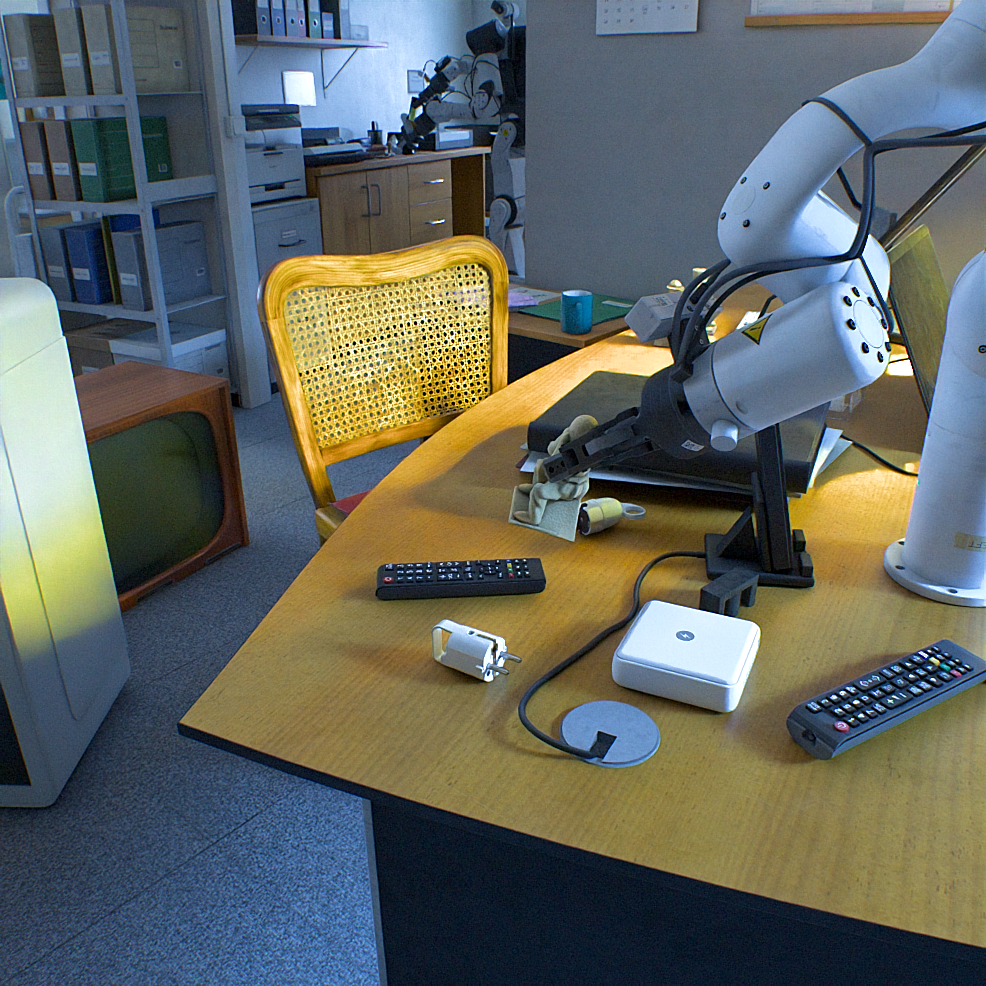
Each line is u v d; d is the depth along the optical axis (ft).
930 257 4.434
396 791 1.988
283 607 2.692
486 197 18.164
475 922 2.574
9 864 4.848
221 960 4.321
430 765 2.065
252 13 11.971
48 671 5.058
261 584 7.647
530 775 2.033
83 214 11.926
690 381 2.205
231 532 8.125
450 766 2.062
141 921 4.523
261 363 11.787
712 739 2.139
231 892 4.701
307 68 14.465
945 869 1.764
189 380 7.637
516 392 4.538
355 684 2.346
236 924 4.516
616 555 2.978
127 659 6.188
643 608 2.506
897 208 6.744
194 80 10.261
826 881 1.745
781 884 1.741
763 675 2.369
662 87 7.636
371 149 13.908
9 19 9.762
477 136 17.826
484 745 2.127
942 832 1.854
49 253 10.841
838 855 1.805
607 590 2.774
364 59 15.684
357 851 4.967
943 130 6.362
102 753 5.694
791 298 2.137
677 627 2.398
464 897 2.547
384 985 2.846
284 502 9.141
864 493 3.412
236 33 12.206
